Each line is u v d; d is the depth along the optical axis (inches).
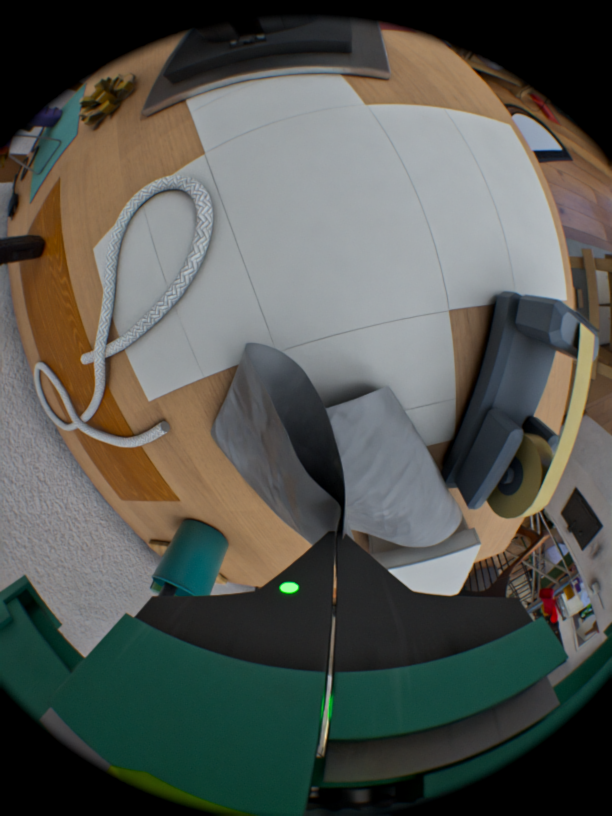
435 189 2.80
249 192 3.45
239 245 4.17
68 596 6.06
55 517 7.70
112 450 8.41
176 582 6.80
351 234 3.81
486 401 4.34
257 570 11.88
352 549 2.45
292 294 4.66
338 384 5.59
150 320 4.89
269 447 4.26
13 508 4.90
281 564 10.91
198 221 3.56
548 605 19.92
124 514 11.84
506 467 3.67
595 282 10.61
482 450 4.29
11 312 5.13
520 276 3.27
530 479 3.12
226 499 8.52
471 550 5.38
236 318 5.07
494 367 3.97
